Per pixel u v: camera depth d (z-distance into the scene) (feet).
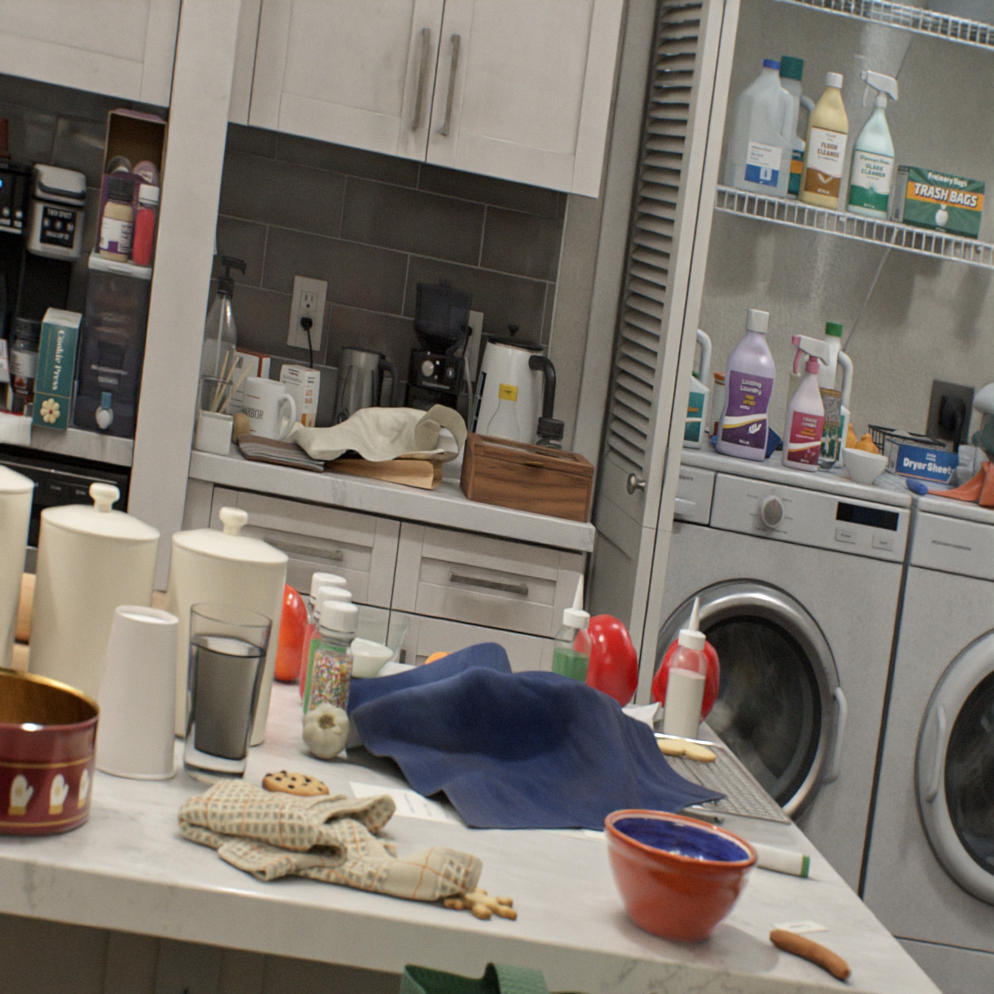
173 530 14.062
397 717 7.972
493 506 14.611
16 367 14.630
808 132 19.020
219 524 14.362
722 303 20.128
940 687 17.984
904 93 20.176
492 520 14.545
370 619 14.556
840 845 18.030
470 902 6.667
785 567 17.745
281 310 16.350
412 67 15.234
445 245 16.471
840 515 17.751
